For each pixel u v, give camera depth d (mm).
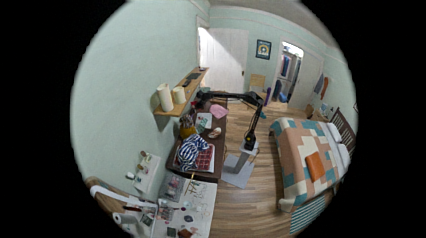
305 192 603
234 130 2211
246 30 1581
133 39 294
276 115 2572
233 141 1999
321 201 564
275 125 1767
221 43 1926
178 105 671
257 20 1434
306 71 1938
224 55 2118
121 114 356
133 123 449
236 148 1877
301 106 2747
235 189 1300
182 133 930
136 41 322
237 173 1471
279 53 1864
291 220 612
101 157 208
